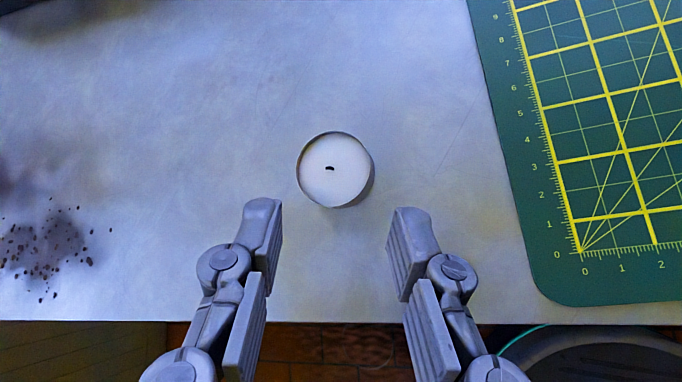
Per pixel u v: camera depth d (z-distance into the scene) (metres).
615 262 0.122
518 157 0.138
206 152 0.189
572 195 0.130
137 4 0.227
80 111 0.227
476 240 0.139
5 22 0.272
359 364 0.954
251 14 0.196
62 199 0.218
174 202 0.190
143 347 1.023
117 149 0.210
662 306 0.118
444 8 0.161
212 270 0.085
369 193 0.157
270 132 0.179
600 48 0.135
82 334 0.852
